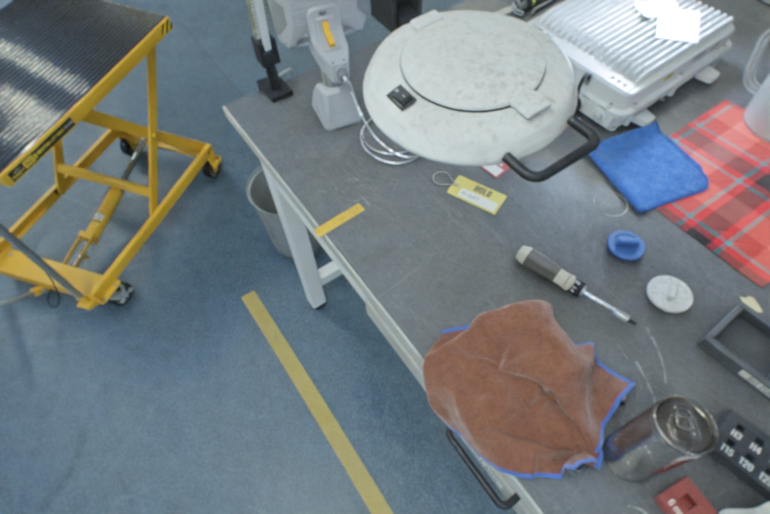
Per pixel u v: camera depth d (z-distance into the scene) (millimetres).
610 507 620
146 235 1743
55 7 1577
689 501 619
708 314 767
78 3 1591
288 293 1759
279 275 1801
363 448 1468
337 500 1394
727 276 804
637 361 724
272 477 1427
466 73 449
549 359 659
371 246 835
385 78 465
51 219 1935
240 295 1754
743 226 857
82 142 2163
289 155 953
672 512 602
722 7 1211
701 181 905
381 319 901
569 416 642
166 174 2070
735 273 807
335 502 1391
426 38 478
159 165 2097
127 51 1469
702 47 990
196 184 2042
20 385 1580
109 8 1583
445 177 923
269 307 1728
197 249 1863
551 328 674
